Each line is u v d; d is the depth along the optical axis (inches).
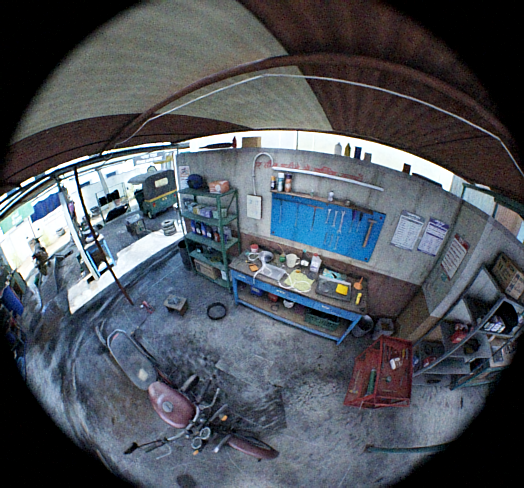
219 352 71.35
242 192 82.77
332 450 25.71
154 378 32.19
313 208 68.77
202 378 57.95
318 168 59.92
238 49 8.85
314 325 79.21
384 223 56.26
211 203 96.85
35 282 57.53
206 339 77.01
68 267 104.25
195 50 7.83
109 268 69.05
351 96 17.97
